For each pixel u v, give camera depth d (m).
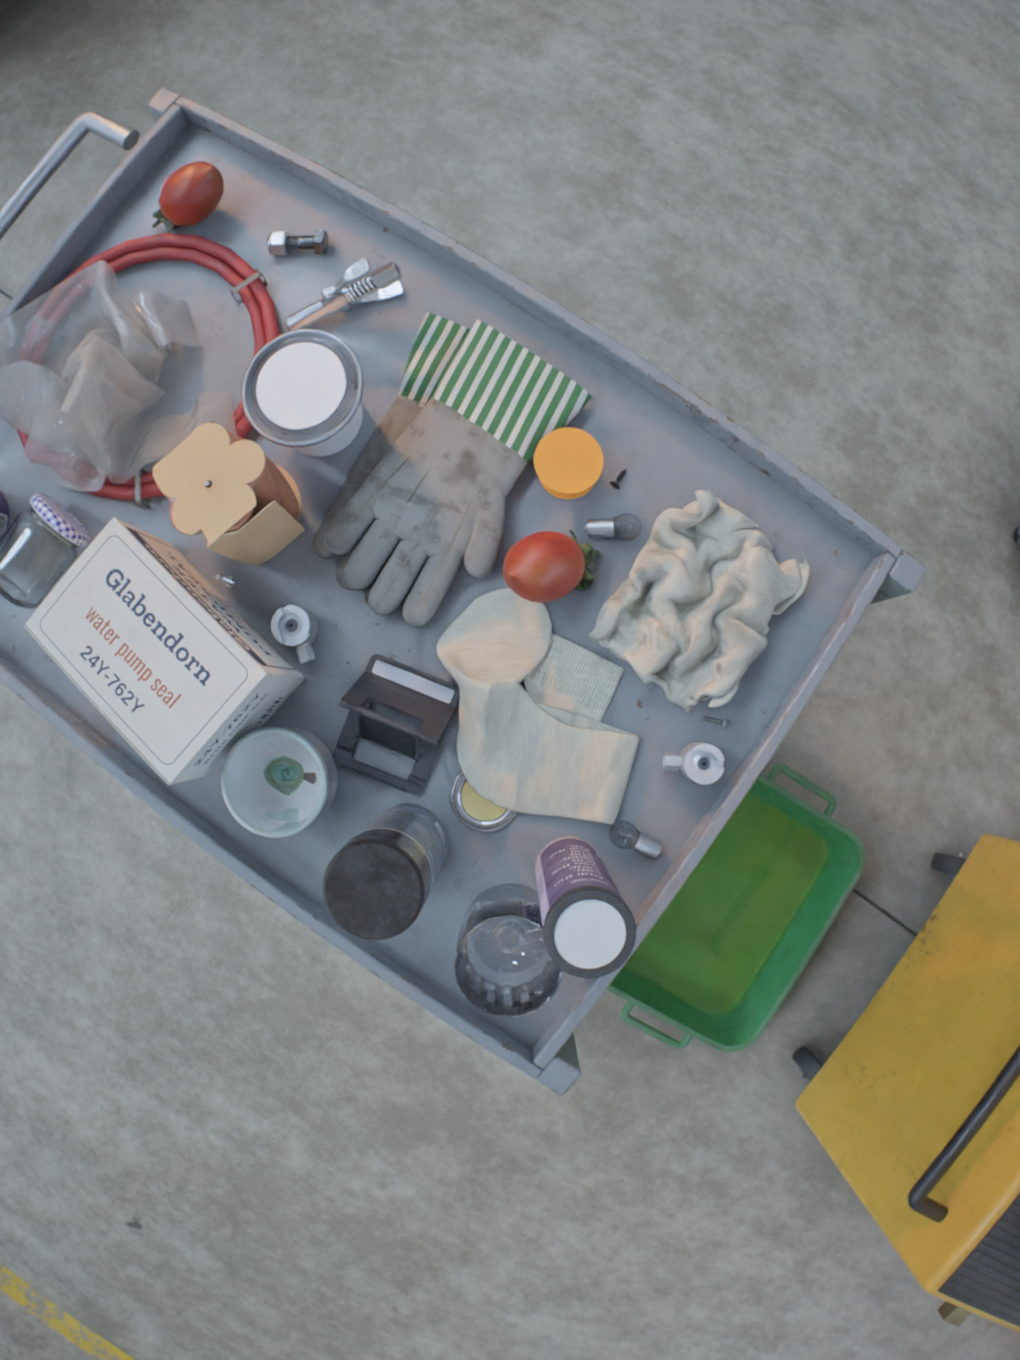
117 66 1.697
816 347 1.670
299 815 0.773
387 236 0.805
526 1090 1.630
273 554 0.792
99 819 1.647
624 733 0.779
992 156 1.684
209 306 0.804
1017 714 1.647
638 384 0.797
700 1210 1.620
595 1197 1.622
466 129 1.686
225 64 1.695
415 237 0.786
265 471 0.684
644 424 0.799
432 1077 1.631
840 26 1.695
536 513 0.797
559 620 0.794
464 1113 1.629
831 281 1.674
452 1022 0.750
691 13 1.695
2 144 1.693
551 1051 0.749
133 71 1.696
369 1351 1.611
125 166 0.774
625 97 1.688
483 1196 1.623
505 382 0.776
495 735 0.774
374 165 1.684
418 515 0.772
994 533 1.658
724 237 1.677
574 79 1.689
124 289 0.805
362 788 0.791
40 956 1.639
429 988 0.769
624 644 0.773
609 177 1.682
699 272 1.675
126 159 0.774
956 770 1.645
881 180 1.681
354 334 0.803
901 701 1.649
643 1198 1.622
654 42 1.692
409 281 0.804
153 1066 1.632
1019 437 1.664
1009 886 1.319
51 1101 1.630
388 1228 1.621
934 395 1.667
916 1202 0.942
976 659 1.651
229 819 0.790
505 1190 1.623
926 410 1.666
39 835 1.647
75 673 0.664
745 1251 1.616
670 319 1.672
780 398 1.667
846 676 1.651
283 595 0.796
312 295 0.804
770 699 0.792
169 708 0.663
